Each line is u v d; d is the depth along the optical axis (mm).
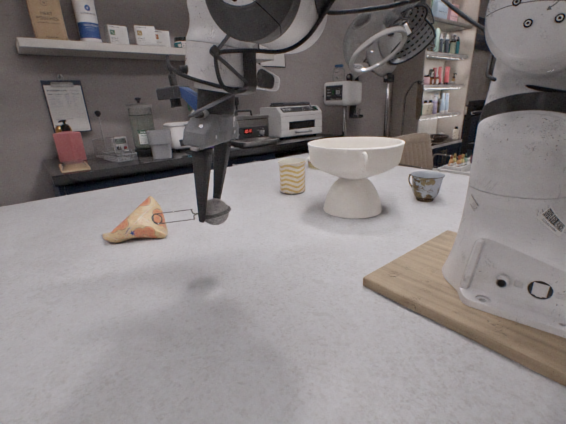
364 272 532
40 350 389
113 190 1122
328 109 2628
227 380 336
